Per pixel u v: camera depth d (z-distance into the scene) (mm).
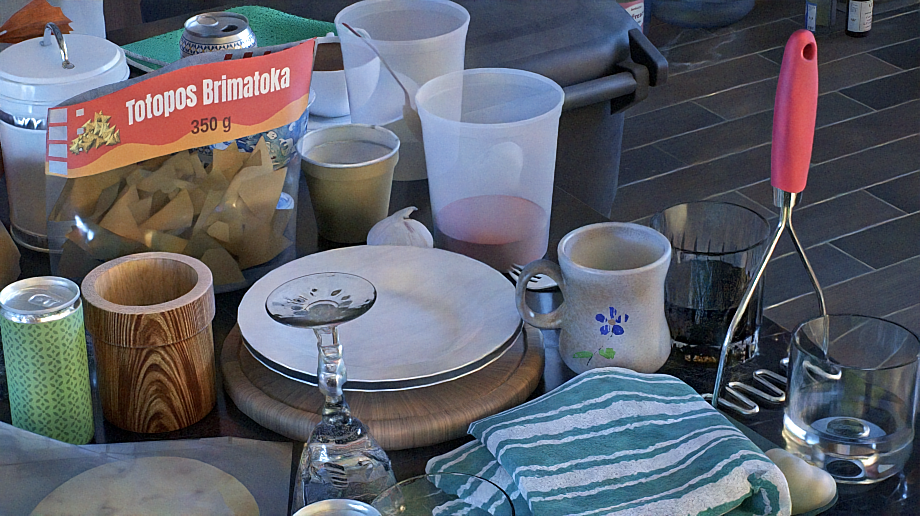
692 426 1247
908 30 4535
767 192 3776
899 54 4401
